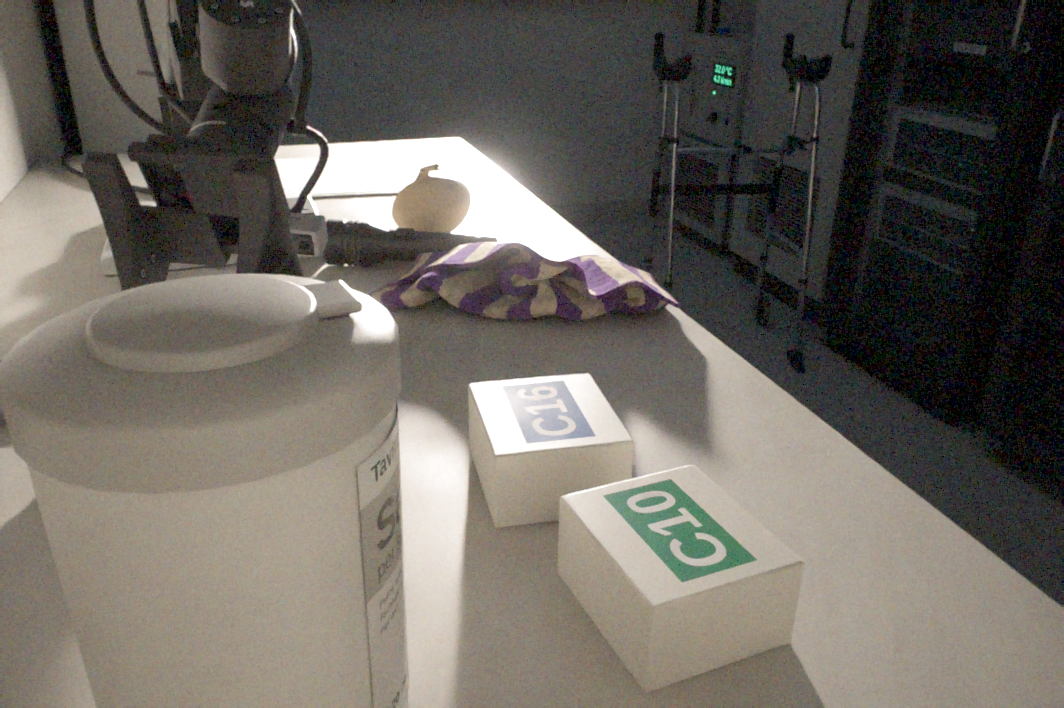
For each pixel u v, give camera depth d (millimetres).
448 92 3713
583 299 725
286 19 553
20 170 1154
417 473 508
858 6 2617
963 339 2270
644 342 685
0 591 410
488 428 466
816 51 2830
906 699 357
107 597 246
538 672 368
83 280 798
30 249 879
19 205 1030
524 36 3716
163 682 255
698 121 3737
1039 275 2014
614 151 4054
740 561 365
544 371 635
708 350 673
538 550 443
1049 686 364
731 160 3564
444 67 3666
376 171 1196
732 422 568
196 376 234
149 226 574
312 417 234
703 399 598
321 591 259
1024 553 1876
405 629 318
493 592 414
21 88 1213
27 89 1247
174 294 275
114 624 250
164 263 598
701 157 3707
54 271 820
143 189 1080
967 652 382
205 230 578
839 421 2403
